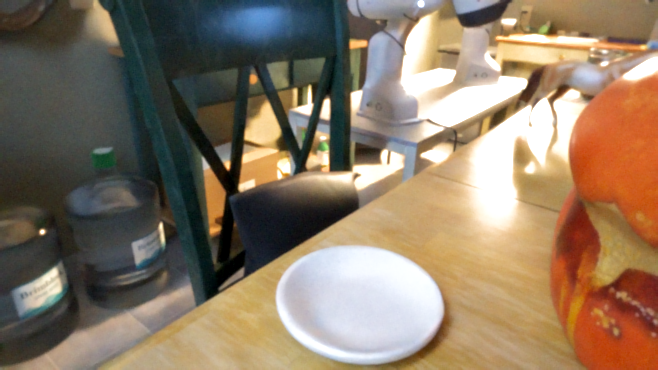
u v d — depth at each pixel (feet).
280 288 1.040
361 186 7.657
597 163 0.745
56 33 4.284
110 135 4.975
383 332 0.993
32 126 4.352
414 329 0.983
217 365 0.914
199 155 4.513
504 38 8.083
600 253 0.773
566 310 0.832
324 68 2.926
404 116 4.092
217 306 1.078
